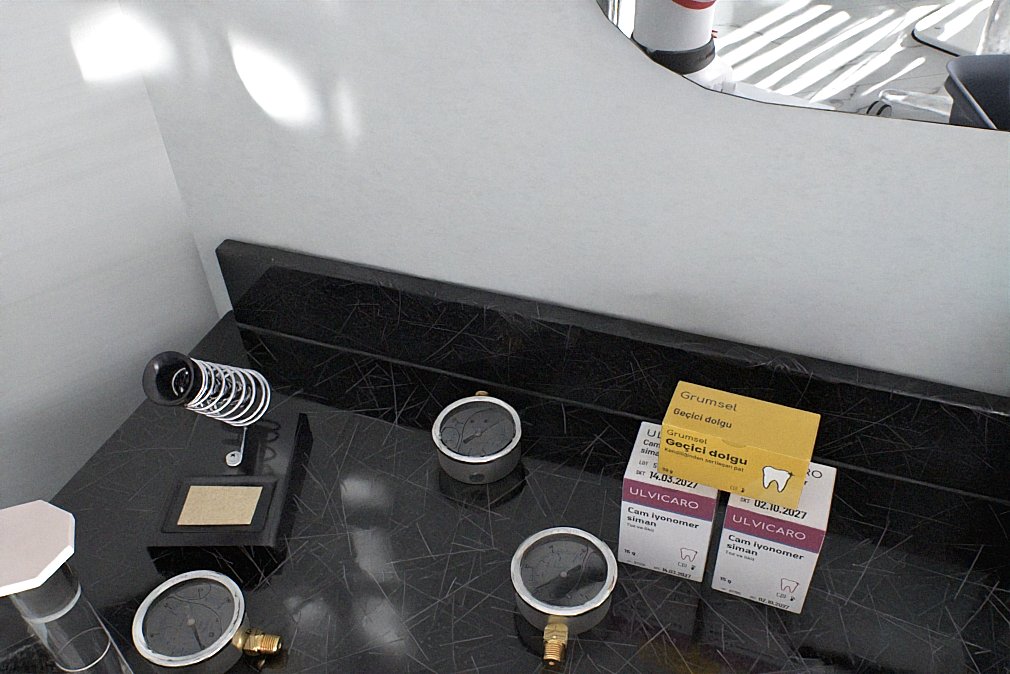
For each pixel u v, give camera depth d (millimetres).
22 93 677
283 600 622
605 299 702
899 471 678
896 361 645
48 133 702
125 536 667
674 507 579
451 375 783
